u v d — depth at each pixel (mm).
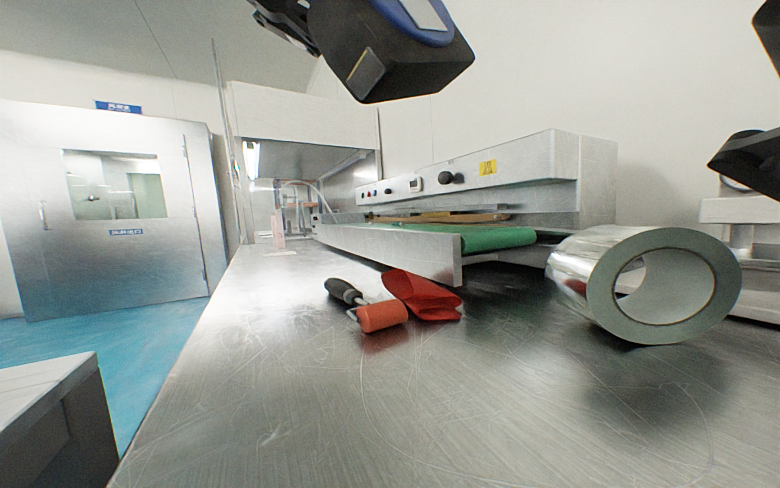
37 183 1870
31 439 135
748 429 121
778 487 96
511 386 156
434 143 1030
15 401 137
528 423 129
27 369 167
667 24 446
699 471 103
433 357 191
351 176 1777
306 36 149
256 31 1846
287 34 165
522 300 304
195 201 2350
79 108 1967
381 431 127
